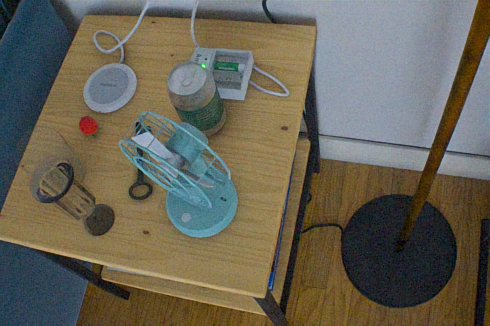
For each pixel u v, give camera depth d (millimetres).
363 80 966
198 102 669
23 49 827
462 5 727
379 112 1055
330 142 1199
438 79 906
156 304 1189
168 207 694
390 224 1161
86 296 1225
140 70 835
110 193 743
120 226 717
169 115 786
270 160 724
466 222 1153
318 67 963
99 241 712
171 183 563
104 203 738
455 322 1060
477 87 896
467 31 774
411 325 1075
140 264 687
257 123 754
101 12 948
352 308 1113
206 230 672
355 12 803
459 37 792
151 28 873
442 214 1171
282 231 1041
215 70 785
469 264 1109
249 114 763
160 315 1176
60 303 1029
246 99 776
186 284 1025
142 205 726
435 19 770
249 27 838
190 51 835
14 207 761
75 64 867
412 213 906
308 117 1032
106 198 741
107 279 1057
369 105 1040
